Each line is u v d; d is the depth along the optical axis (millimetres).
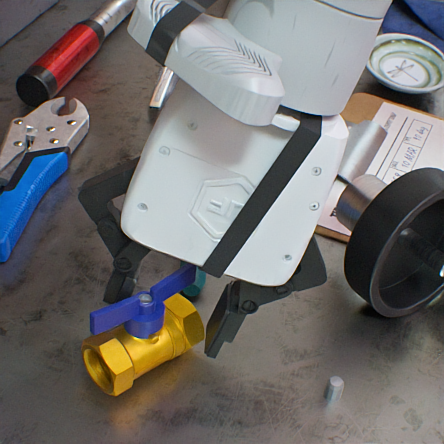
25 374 479
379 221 486
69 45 738
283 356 508
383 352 516
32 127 661
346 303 550
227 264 420
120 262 443
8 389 468
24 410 458
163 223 410
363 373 501
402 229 480
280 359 506
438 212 540
